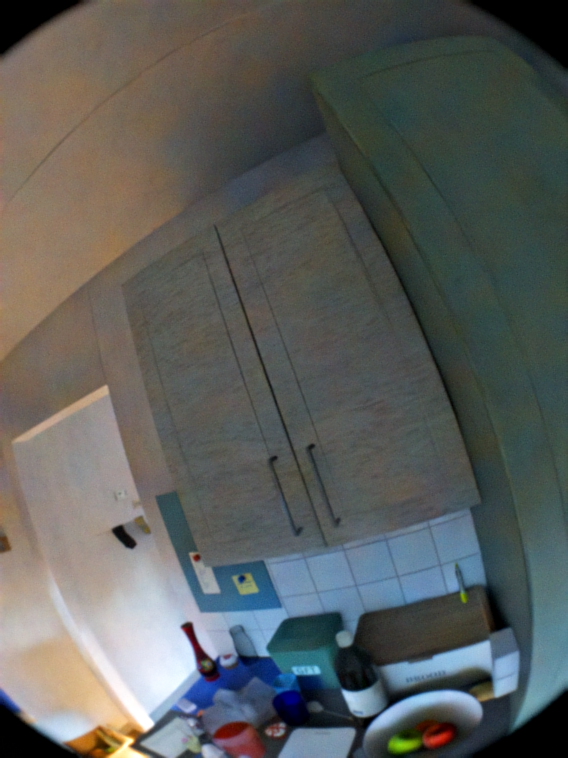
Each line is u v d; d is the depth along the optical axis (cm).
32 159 66.3
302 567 96.2
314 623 85.8
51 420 146.8
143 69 56.1
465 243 32.6
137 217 110.8
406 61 34.0
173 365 74.9
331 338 62.6
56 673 118.0
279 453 65.5
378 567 88.2
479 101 30.9
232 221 70.9
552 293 29.0
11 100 43.8
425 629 67.9
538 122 27.8
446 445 54.7
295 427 64.5
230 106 77.9
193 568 109.4
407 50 34.0
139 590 209.5
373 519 58.6
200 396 72.1
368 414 59.8
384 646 67.7
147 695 160.5
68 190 84.3
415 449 56.6
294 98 80.8
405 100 34.6
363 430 60.0
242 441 68.3
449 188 33.1
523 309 30.4
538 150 28.5
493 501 43.2
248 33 54.4
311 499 63.0
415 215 34.6
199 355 72.5
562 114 25.6
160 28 45.3
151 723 134.2
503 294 31.2
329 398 62.4
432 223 34.0
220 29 51.1
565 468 28.0
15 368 156.2
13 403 156.4
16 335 148.2
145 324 78.2
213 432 70.8
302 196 65.1
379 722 46.8
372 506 58.8
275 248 67.1
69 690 116.3
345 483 60.8
